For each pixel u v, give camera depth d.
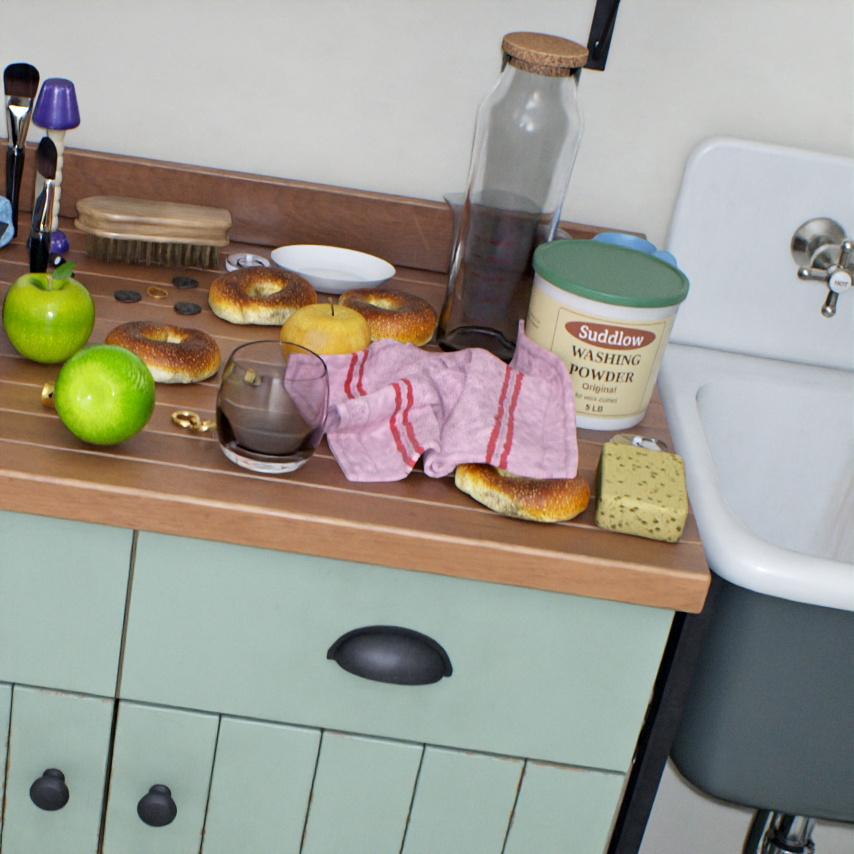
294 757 1.623
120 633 1.569
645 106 1.868
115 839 1.684
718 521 1.635
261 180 1.919
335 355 1.635
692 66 1.843
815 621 1.633
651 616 1.523
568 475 1.511
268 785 1.640
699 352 1.962
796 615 1.633
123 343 1.633
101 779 1.650
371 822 1.653
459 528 1.484
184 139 1.922
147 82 1.893
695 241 1.911
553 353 1.646
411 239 1.940
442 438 1.556
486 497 1.512
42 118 1.786
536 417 1.606
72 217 1.954
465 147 1.905
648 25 1.825
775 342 1.962
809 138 1.871
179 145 1.926
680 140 1.883
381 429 1.589
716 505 1.661
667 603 1.486
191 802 1.656
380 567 1.518
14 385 1.600
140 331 1.660
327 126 1.904
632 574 1.475
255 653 1.570
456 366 1.669
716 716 1.715
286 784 1.638
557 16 1.827
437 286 1.923
